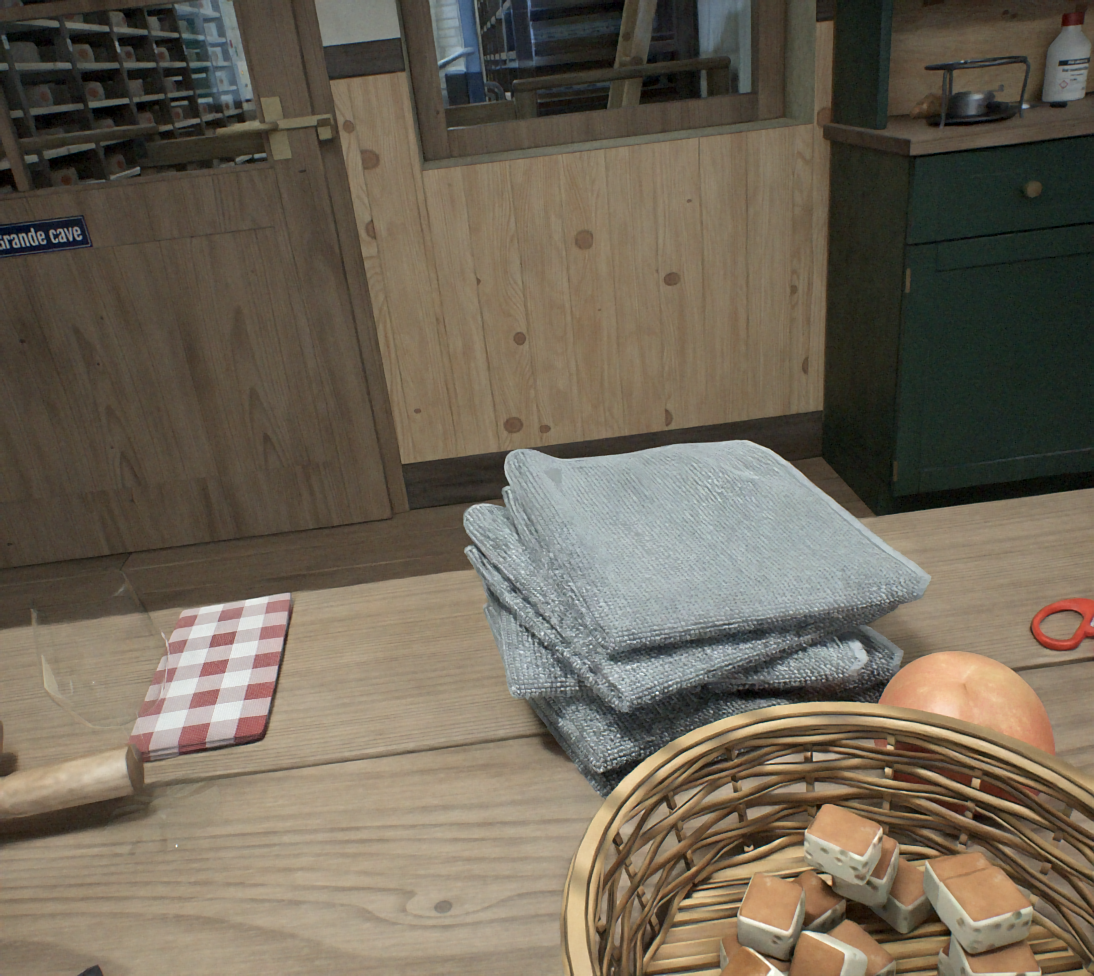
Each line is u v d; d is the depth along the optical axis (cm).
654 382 249.7
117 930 46.7
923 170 185.6
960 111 192.7
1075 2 215.7
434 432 251.1
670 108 240.6
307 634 69.6
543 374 246.4
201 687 63.6
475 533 59.4
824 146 226.8
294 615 72.3
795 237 235.8
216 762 57.5
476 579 74.3
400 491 256.4
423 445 252.5
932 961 39.4
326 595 74.5
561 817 50.3
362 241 228.2
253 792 54.7
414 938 44.3
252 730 58.8
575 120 240.1
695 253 235.7
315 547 245.9
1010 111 192.2
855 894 40.0
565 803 51.2
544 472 61.5
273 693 63.1
